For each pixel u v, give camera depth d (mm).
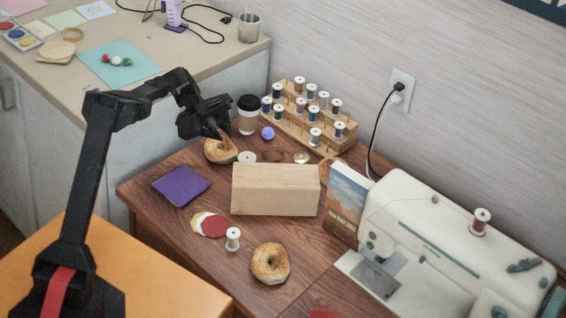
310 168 1478
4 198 2106
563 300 1084
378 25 1580
